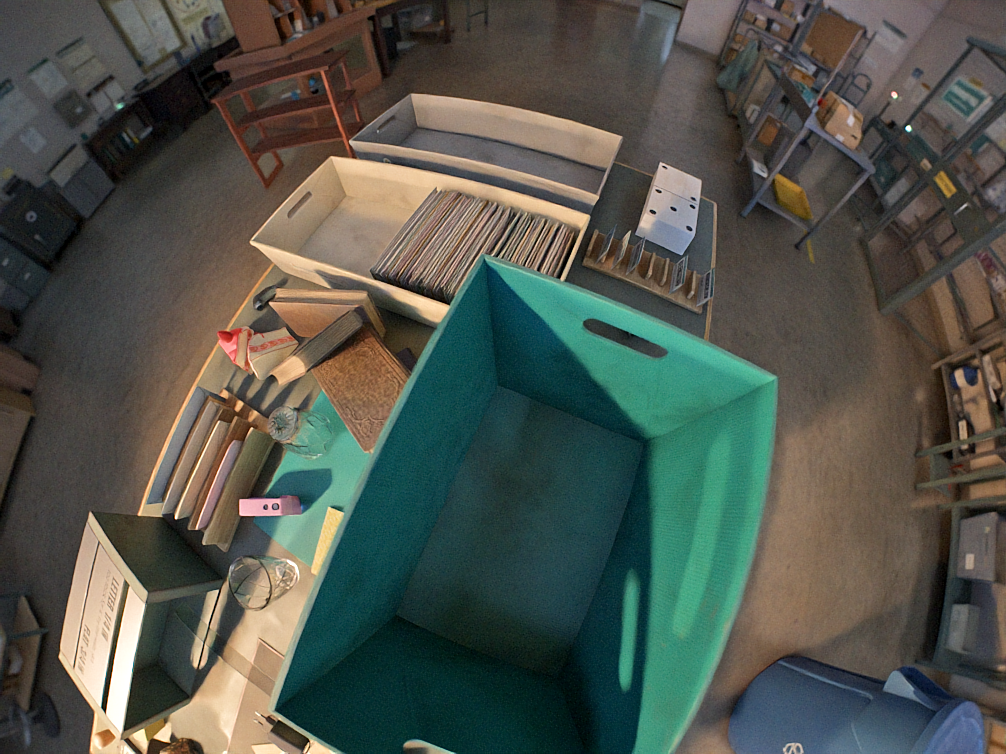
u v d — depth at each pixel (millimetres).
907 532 1156
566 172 787
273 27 1347
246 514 414
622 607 363
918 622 915
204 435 443
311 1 1512
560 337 380
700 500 327
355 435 428
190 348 1428
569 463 527
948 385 1431
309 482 498
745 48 2394
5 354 922
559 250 557
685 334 293
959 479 917
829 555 1154
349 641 284
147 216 1886
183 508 374
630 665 281
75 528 953
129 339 1434
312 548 459
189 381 1360
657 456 476
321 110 2093
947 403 1509
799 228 1988
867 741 325
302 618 194
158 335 1451
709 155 2222
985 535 760
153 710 223
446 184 619
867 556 1131
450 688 303
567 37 3276
